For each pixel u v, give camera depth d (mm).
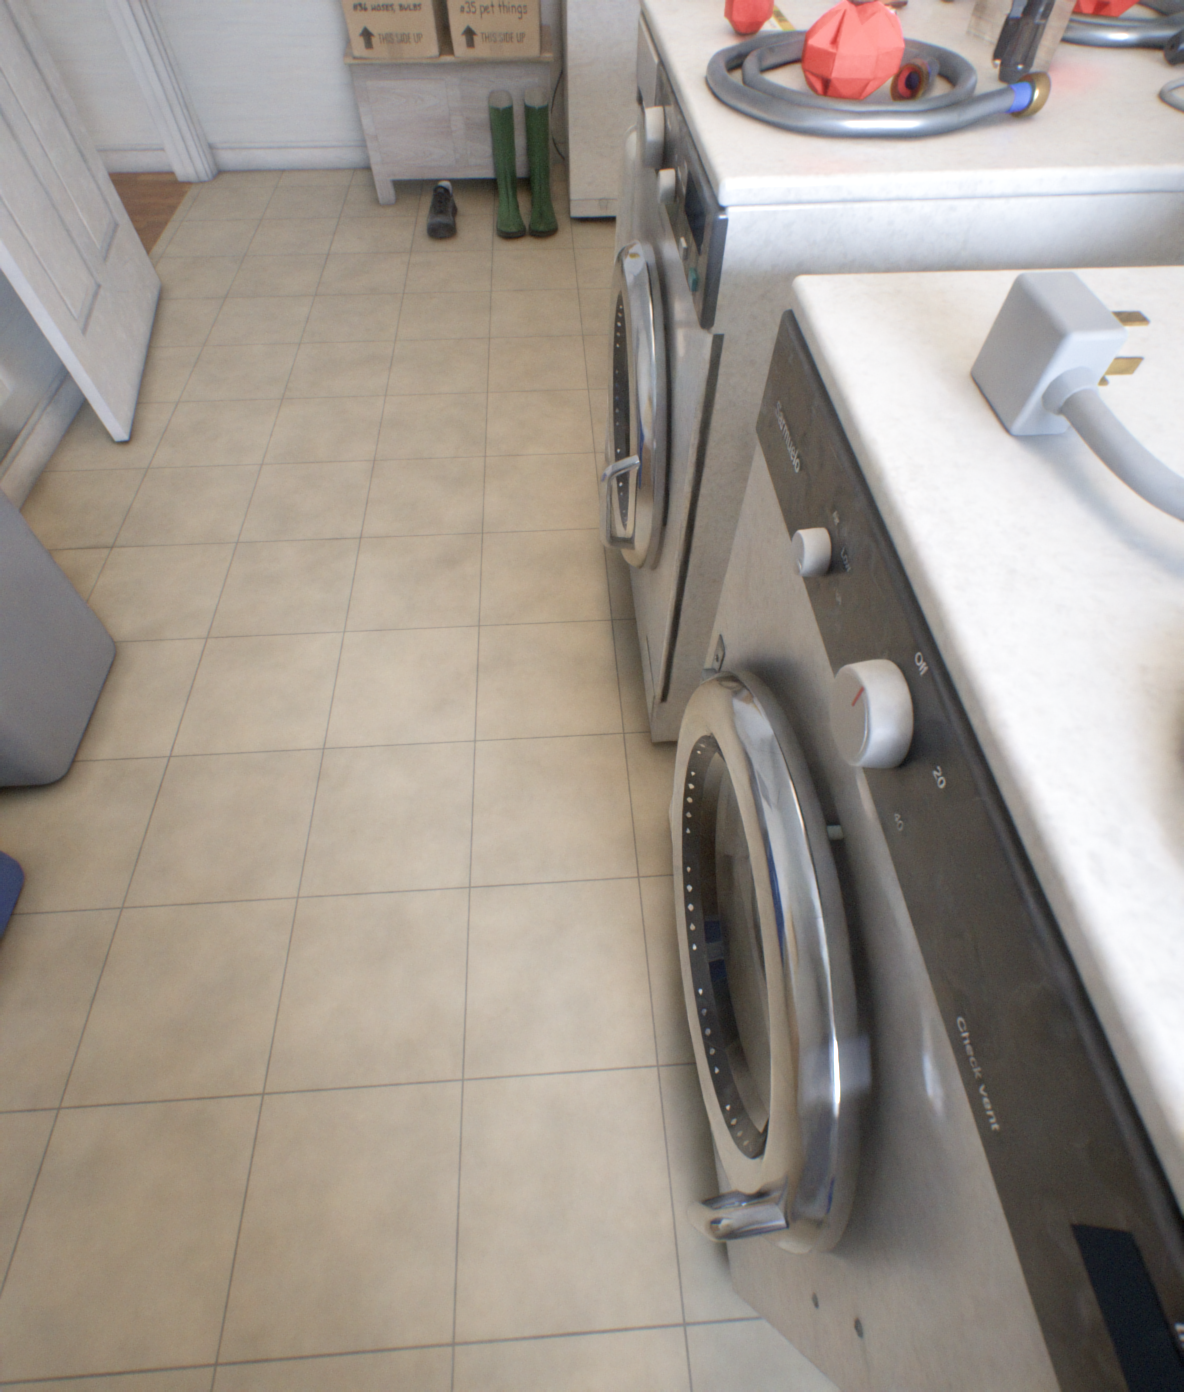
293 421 2004
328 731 1423
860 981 472
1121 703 293
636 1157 1020
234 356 2190
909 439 392
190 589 1639
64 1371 888
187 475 1868
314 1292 933
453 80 2505
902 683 356
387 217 2747
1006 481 372
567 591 1643
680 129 739
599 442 1959
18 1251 955
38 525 1757
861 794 434
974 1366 337
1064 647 309
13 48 1736
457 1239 965
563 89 2748
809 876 458
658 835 1301
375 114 2569
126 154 2921
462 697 1472
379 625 1581
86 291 1868
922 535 349
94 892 1234
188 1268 946
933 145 633
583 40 2266
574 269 2520
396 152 2669
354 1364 894
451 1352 901
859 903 446
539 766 1381
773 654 601
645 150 844
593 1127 1041
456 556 1705
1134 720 288
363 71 2469
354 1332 911
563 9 2421
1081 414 352
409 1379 886
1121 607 323
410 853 1278
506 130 2500
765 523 606
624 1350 903
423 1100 1059
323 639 1557
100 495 1821
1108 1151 235
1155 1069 219
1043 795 269
